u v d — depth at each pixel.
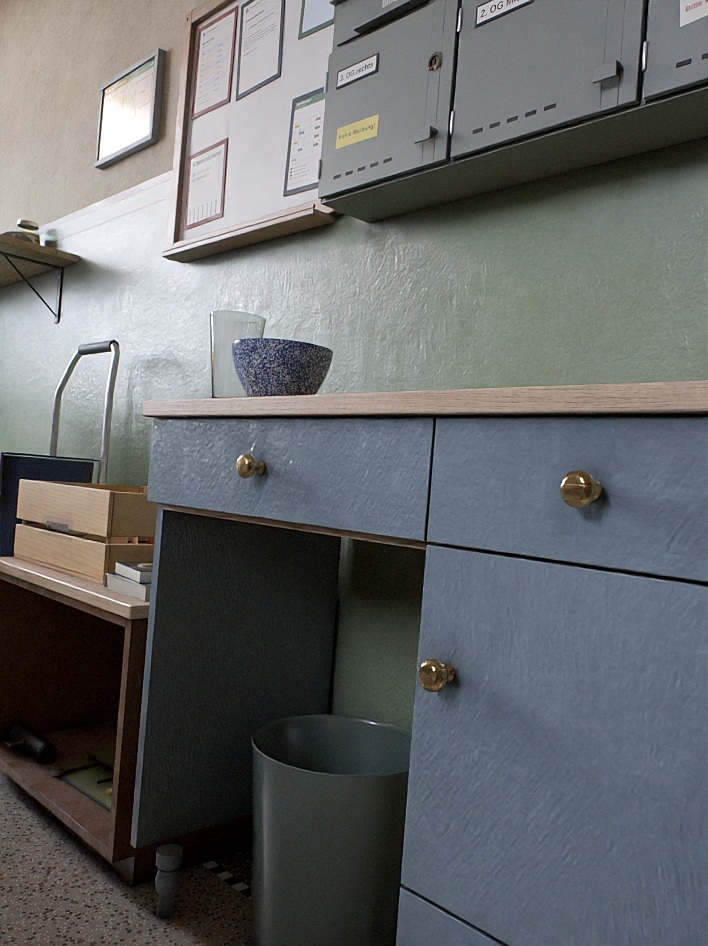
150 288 2.051
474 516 0.750
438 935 0.749
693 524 0.601
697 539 0.598
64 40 2.562
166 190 2.024
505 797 0.705
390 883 1.055
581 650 0.661
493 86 1.119
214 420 1.074
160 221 2.036
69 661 1.777
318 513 0.909
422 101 1.216
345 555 1.463
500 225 1.257
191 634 1.239
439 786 0.759
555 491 0.689
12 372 2.697
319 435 0.917
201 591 1.248
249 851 1.413
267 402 0.972
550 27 1.056
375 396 0.838
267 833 1.060
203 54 1.917
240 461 0.972
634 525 0.635
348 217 1.517
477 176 1.217
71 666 1.781
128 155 2.184
